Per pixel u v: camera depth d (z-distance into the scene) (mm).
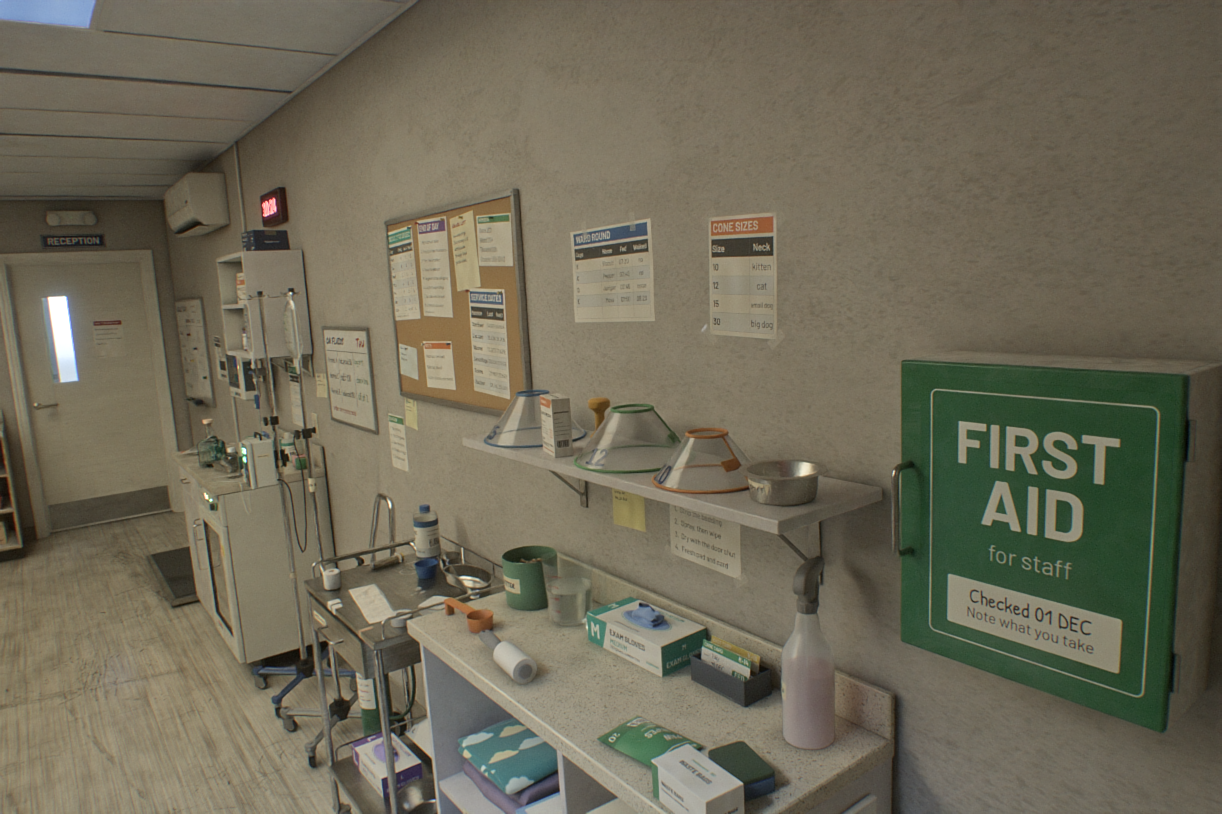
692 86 1517
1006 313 1097
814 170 1321
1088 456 900
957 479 1035
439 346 2525
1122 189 960
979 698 1205
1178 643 873
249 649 3568
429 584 2309
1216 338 902
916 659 1287
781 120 1361
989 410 988
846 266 1297
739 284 1488
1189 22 880
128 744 3111
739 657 1486
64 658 3917
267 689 3524
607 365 1852
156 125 3813
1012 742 1170
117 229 6220
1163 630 859
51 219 5851
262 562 3572
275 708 3264
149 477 6574
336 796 2488
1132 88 936
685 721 1418
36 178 5034
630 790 1235
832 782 1234
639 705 1481
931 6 1121
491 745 1917
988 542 1011
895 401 1257
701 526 1663
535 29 1905
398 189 2656
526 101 1976
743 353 1505
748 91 1410
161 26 2447
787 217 1379
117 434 6407
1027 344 1079
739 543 1578
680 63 1534
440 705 1972
